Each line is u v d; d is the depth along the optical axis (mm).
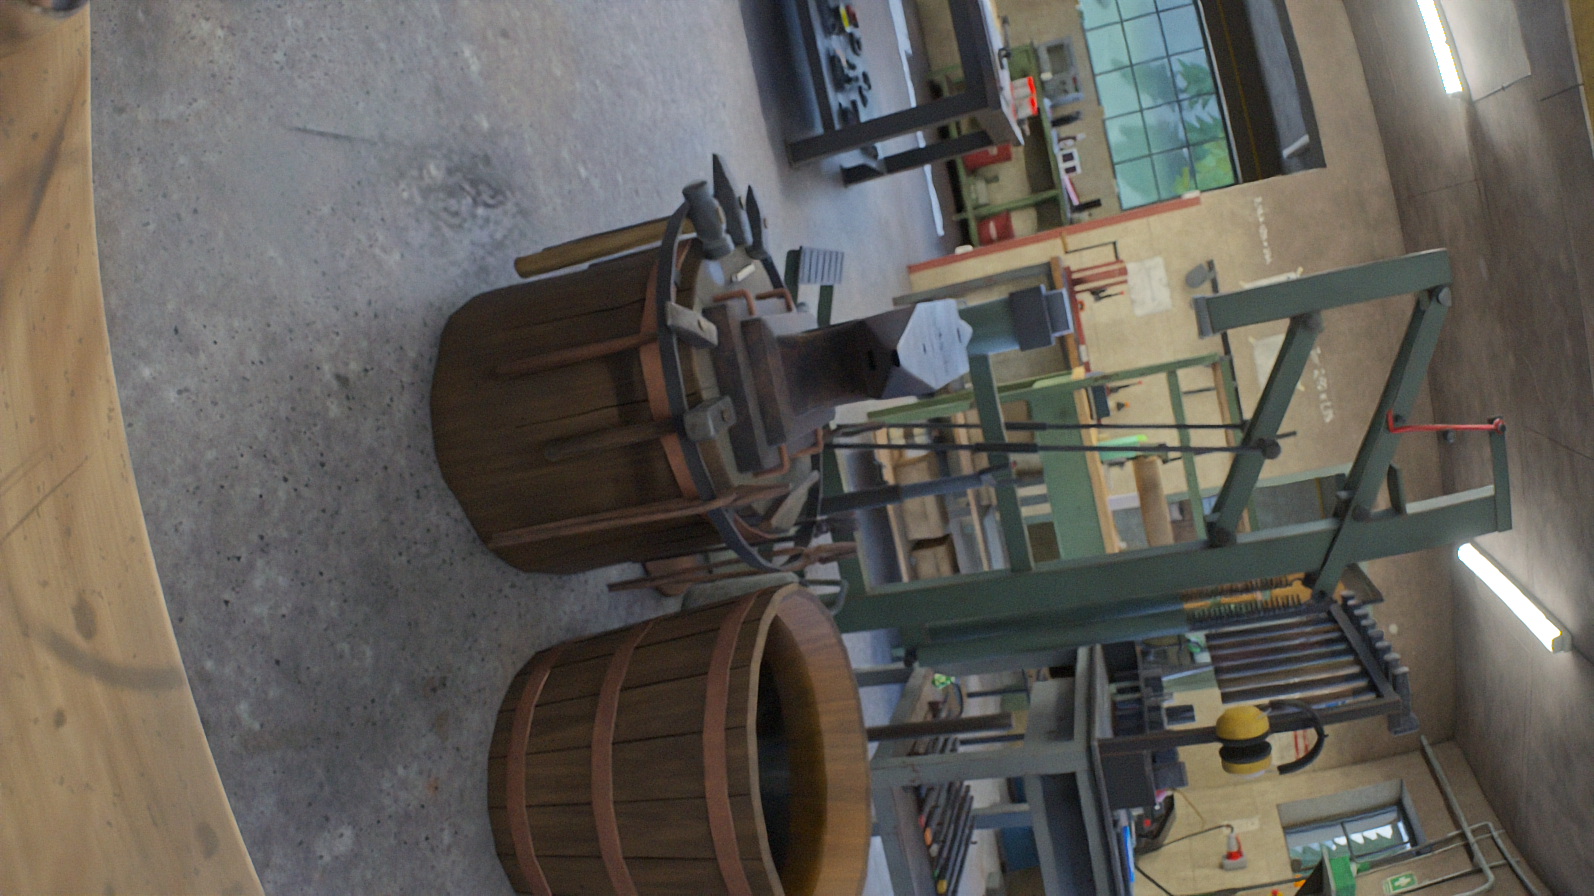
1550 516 3396
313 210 1418
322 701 1268
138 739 139
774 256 3447
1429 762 5116
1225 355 5394
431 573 1519
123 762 134
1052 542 8973
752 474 1590
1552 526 3377
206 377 1187
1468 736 4909
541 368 1505
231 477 1199
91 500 140
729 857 1362
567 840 1472
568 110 2220
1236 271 5331
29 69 132
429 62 1752
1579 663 3107
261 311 1294
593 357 1507
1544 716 3523
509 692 1630
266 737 1166
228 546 1175
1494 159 3355
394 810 1346
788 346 1530
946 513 4084
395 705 1393
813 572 3205
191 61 1212
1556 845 3464
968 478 2039
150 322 1113
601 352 1468
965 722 2028
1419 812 4649
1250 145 8095
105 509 143
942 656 2416
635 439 1441
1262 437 2195
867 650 3609
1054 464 3627
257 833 1111
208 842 146
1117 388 5225
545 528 1537
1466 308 4206
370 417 1457
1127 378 3514
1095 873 2051
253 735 1148
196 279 1194
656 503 1488
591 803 1452
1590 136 1963
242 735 1131
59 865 117
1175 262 5414
